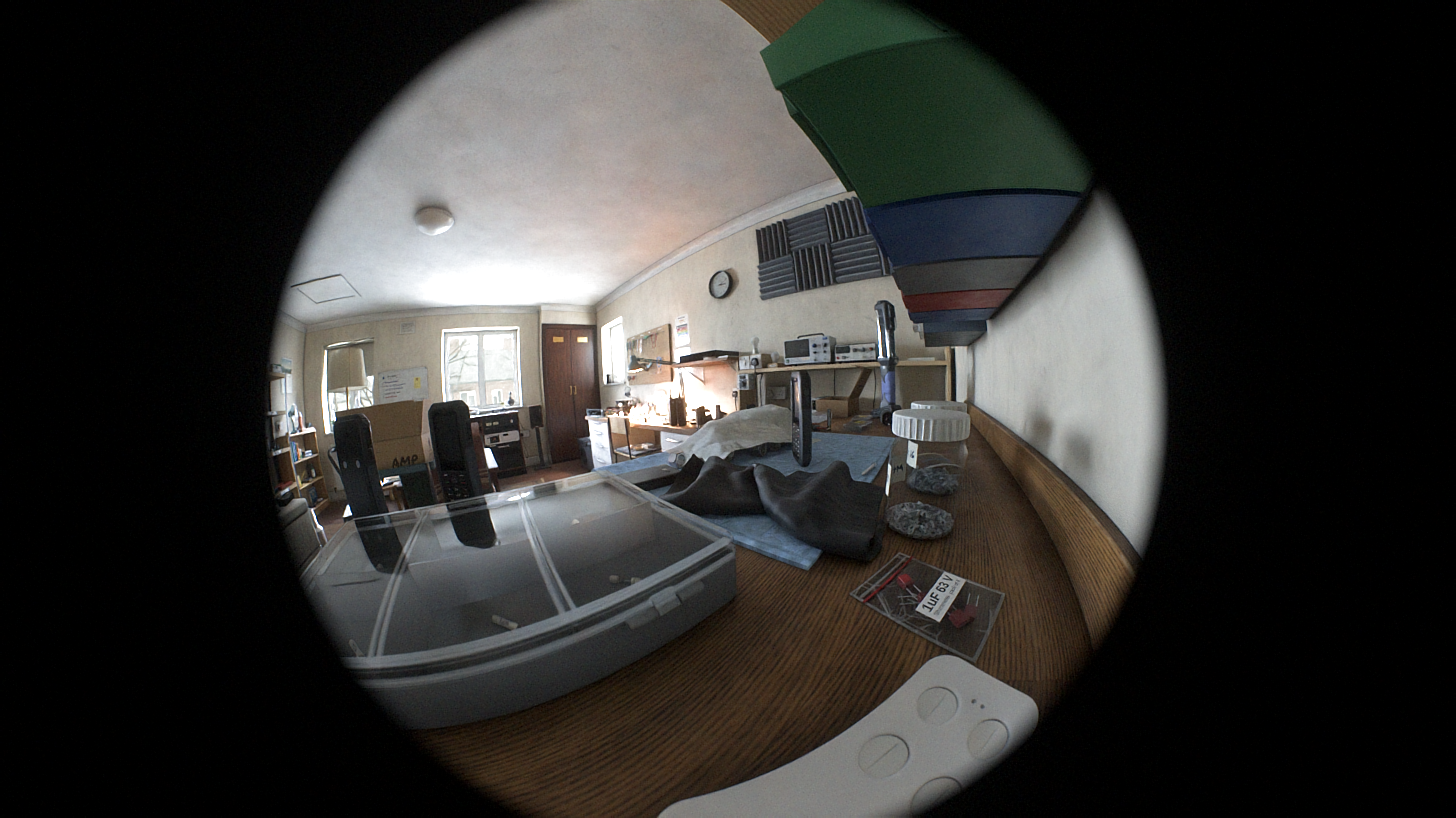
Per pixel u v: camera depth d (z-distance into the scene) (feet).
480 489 0.714
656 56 1.490
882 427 1.962
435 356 7.898
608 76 1.684
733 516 0.776
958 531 0.505
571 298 11.126
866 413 2.797
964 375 2.391
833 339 4.807
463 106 1.061
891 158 0.253
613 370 13.421
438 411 0.638
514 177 3.177
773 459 1.336
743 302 6.843
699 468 1.131
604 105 2.232
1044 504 0.380
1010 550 0.351
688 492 0.824
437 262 4.698
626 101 2.255
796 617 0.384
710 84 2.110
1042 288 0.412
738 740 0.170
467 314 8.840
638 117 2.651
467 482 0.680
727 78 1.995
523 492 0.985
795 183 4.666
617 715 0.198
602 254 7.567
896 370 4.544
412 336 6.903
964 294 0.796
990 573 0.323
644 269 9.295
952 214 0.345
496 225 4.445
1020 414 0.733
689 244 7.648
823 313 5.430
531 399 11.598
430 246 3.870
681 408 6.125
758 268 6.276
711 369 7.921
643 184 4.536
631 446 8.090
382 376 5.886
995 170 0.174
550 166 3.272
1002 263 0.459
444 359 8.583
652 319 9.701
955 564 0.397
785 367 5.319
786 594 0.449
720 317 7.447
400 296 5.210
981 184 0.223
